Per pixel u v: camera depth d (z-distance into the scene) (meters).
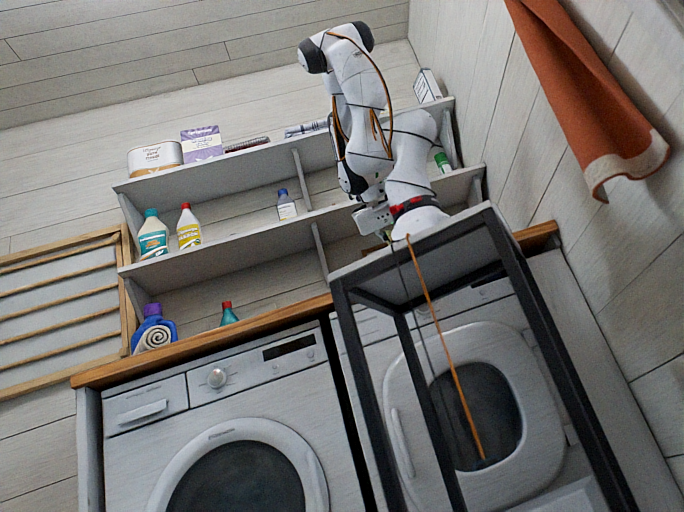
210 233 2.529
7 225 2.496
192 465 1.469
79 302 2.323
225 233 2.533
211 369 1.628
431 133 1.498
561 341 1.374
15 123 2.749
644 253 1.429
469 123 2.528
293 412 1.584
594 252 1.688
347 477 1.508
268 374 1.629
